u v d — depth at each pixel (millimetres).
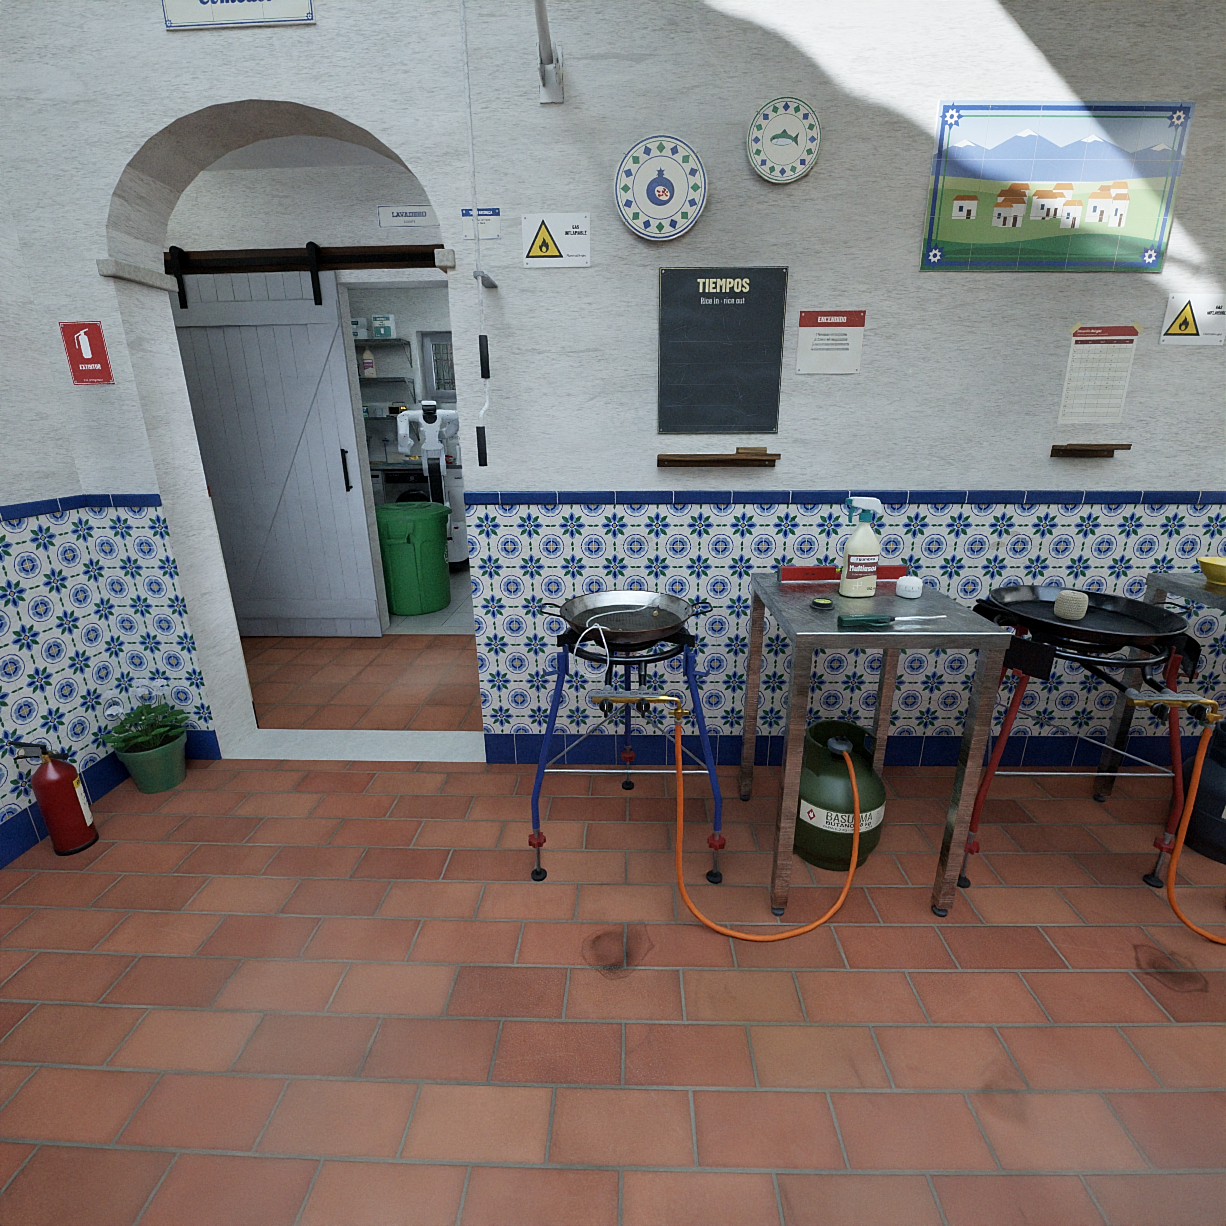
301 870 1786
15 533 1830
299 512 3473
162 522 2088
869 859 1818
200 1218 988
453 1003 1374
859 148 1711
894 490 1989
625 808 2070
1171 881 1496
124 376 1952
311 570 3578
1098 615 1700
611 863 1812
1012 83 1653
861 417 1935
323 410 3297
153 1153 1078
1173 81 1639
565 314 1865
